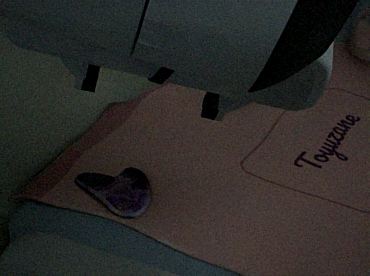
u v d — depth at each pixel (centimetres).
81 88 51.7
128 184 66.7
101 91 79.5
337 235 61.2
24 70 67.6
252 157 71.9
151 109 80.5
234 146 73.7
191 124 77.7
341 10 25.1
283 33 24.1
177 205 65.2
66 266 44.1
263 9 23.7
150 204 65.3
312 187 67.3
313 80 44.9
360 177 68.6
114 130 76.3
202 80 47.3
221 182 68.2
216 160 71.5
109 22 25.1
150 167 70.6
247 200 65.7
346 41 96.2
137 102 81.3
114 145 73.6
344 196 66.0
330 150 72.8
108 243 60.9
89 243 60.9
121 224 63.1
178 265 58.4
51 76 71.3
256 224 62.7
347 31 99.0
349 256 58.9
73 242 45.5
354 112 79.4
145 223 62.9
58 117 73.9
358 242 60.4
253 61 25.2
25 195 66.6
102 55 46.4
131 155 72.4
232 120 78.3
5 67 65.3
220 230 62.0
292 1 23.6
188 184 68.0
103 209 64.7
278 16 23.8
